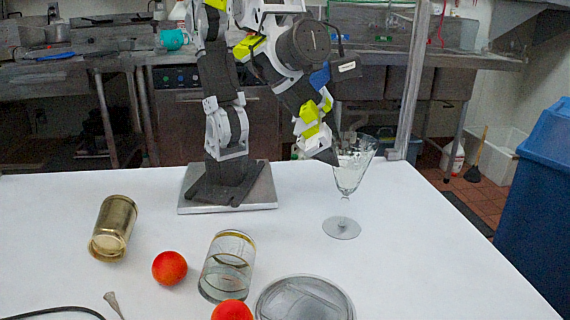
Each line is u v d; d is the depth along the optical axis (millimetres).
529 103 2479
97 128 1768
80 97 2032
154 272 470
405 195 751
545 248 1052
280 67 429
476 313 443
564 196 961
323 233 620
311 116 456
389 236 614
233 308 396
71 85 1414
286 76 443
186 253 558
